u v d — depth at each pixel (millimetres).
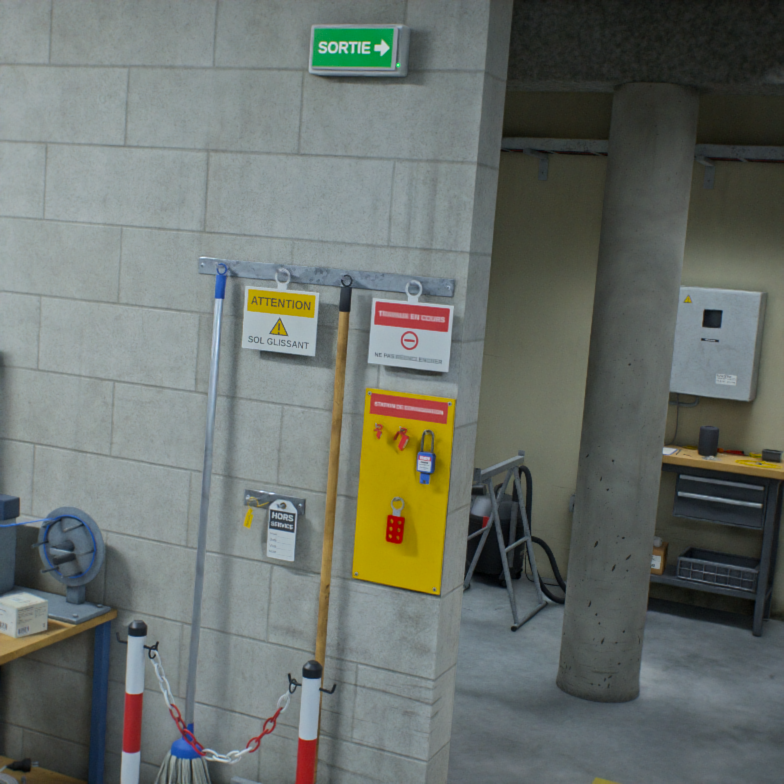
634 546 4953
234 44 2937
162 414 3109
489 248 2854
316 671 2576
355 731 2954
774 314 6265
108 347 3161
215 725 3119
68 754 3325
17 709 3386
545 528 6862
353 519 2909
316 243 2890
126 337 3135
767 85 4580
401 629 2881
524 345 6826
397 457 2840
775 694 5270
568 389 6743
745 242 6295
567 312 6710
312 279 2898
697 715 4954
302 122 2880
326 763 2994
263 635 3039
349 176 2841
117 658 3230
